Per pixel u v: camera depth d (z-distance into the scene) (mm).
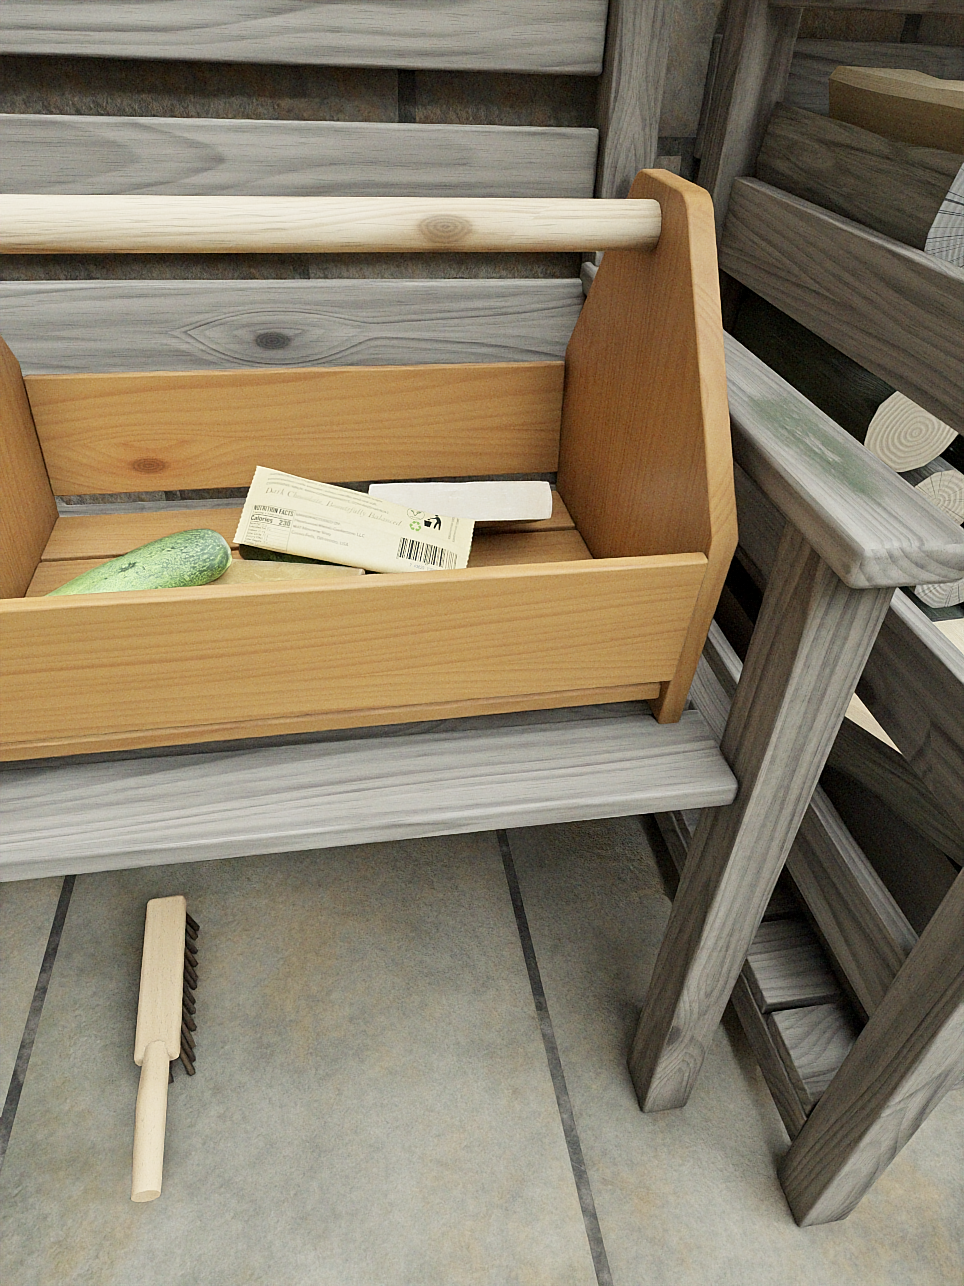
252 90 677
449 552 597
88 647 426
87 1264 670
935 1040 517
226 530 678
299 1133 752
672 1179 734
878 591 427
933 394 497
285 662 458
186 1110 764
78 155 642
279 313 721
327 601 433
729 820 544
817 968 766
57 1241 682
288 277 768
